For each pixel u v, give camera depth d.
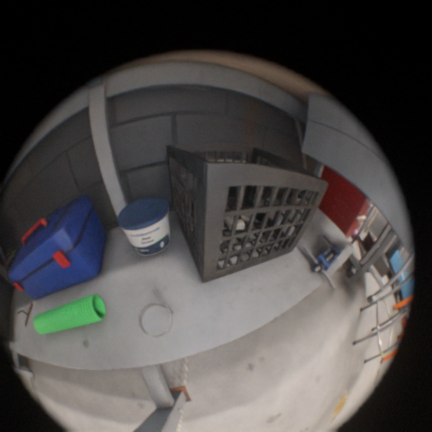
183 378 0.360
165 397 0.202
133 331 0.274
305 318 0.467
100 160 0.249
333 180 0.504
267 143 0.419
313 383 0.275
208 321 0.296
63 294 0.308
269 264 0.389
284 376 0.334
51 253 0.201
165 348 0.257
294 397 0.261
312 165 0.545
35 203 0.214
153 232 0.338
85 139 0.193
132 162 0.360
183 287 0.346
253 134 0.376
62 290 0.316
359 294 0.488
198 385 0.345
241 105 0.251
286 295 0.328
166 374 0.365
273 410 0.245
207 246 0.239
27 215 0.207
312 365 0.332
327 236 0.495
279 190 0.683
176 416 0.161
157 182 0.466
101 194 0.397
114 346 0.246
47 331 0.190
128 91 0.100
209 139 0.376
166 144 0.351
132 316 0.296
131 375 0.346
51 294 0.299
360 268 0.418
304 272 0.370
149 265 0.385
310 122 0.163
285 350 0.399
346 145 0.103
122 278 0.357
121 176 0.384
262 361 0.386
